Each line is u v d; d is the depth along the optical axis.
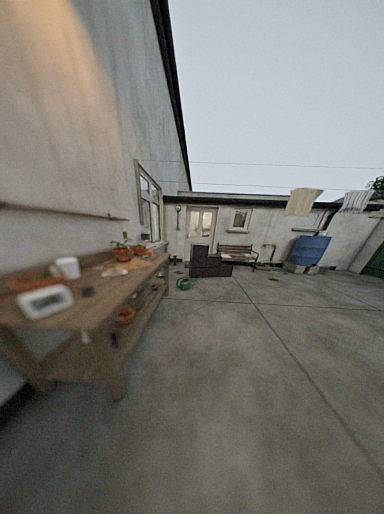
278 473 0.506
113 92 1.092
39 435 0.570
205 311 1.482
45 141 0.657
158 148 2.273
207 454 0.541
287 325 1.317
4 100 0.514
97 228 1.048
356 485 0.488
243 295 1.889
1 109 0.508
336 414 0.683
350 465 0.530
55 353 0.741
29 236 0.627
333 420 0.657
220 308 1.551
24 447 0.538
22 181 0.585
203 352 0.988
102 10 0.919
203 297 1.783
